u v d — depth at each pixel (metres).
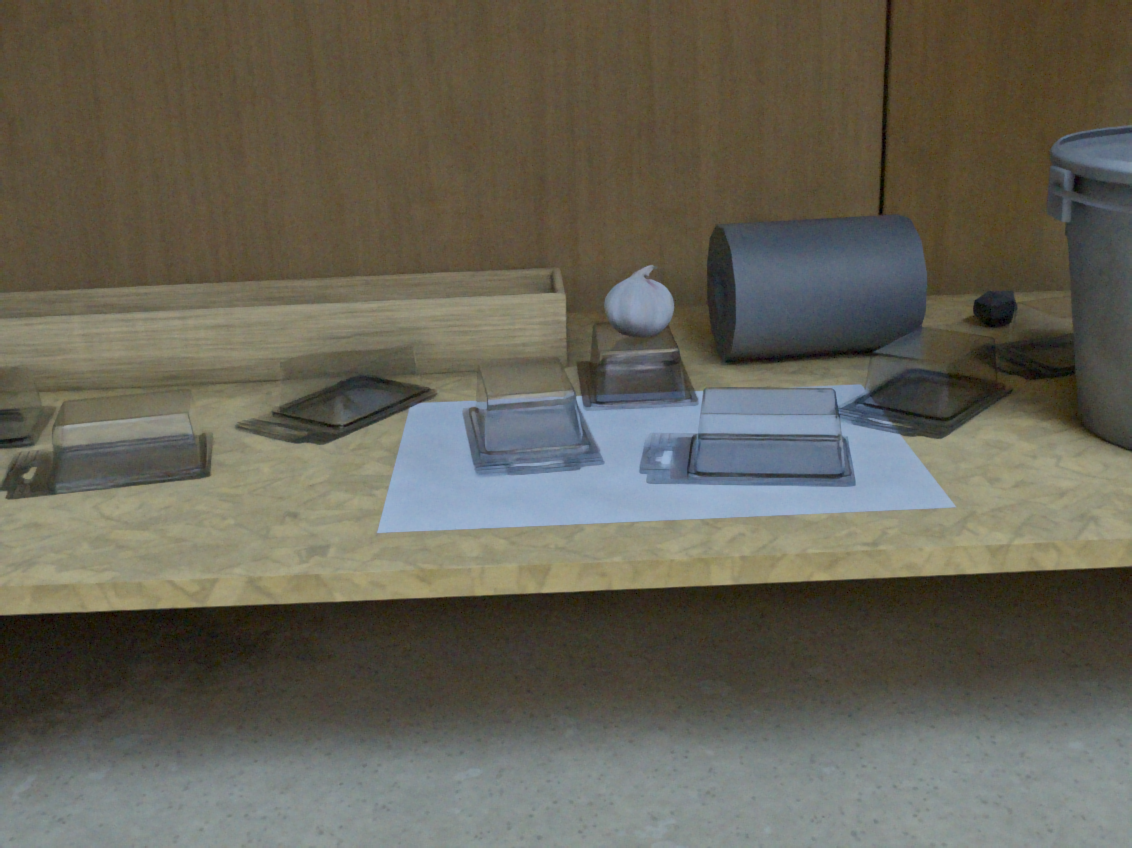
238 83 1.192
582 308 1.268
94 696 0.963
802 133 1.219
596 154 1.221
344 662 0.999
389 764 0.869
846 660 0.975
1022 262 1.264
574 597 1.087
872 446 0.878
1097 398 0.867
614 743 0.883
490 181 1.227
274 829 0.807
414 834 0.798
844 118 1.216
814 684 0.945
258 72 1.190
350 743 0.894
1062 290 1.273
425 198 1.230
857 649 0.990
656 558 0.729
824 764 0.851
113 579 0.727
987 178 1.237
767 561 0.730
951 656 0.974
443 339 1.060
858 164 1.230
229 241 1.238
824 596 1.073
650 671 0.970
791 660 0.978
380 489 0.838
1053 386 0.984
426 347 1.062
